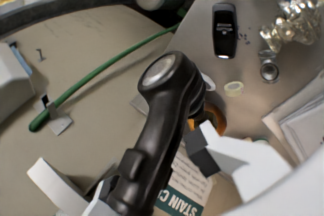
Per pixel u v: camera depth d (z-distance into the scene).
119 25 0.796
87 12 0.749
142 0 0.755
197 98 0.084
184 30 0.352
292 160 0.408
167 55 0.091
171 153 0.063
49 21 0.565
